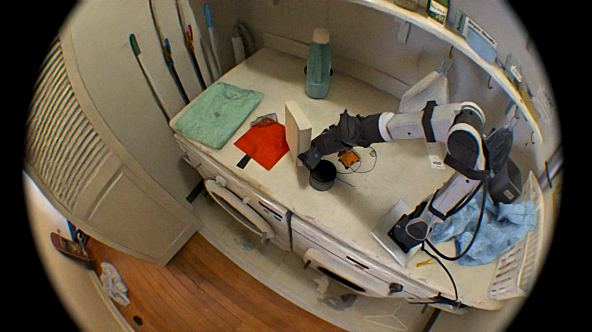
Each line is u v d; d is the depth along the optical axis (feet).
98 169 1.898
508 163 1.678
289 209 2.145
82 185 1.701
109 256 4.141
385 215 2.006
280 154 2.377
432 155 2.367
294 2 2.612
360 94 2.903
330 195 2.133
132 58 2.136
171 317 3.560
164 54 2.533
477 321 1.419
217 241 4.701
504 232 1.208
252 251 4.602
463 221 1.701
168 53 2.546
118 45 1.756
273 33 3.331
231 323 3.682
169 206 3.581
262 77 3.107
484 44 0.885
